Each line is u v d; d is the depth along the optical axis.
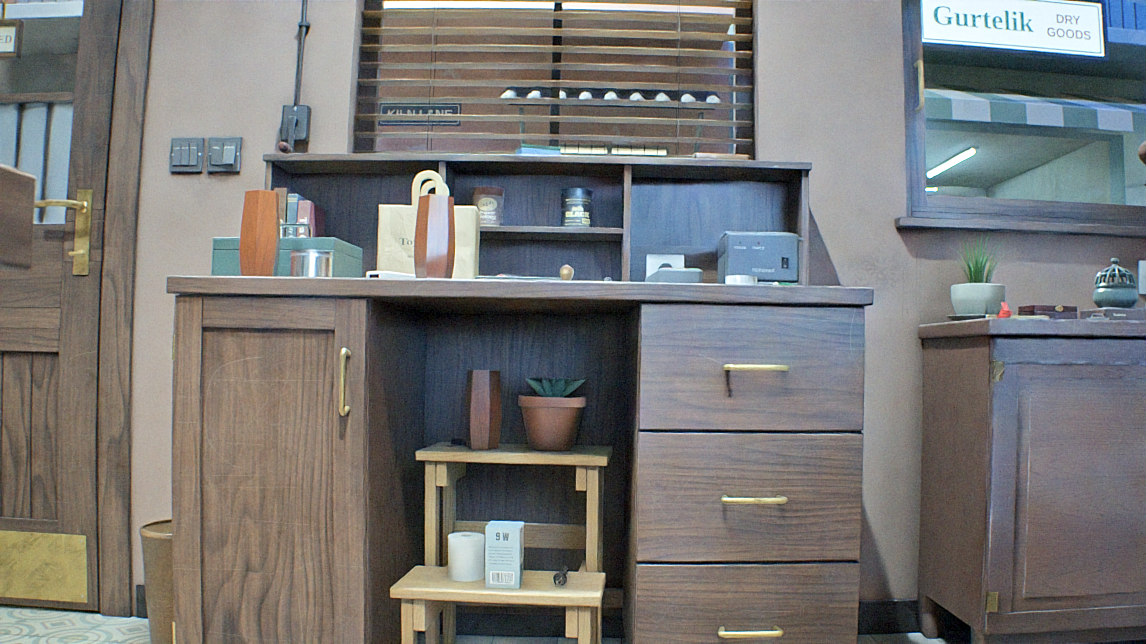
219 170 2.119
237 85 2.138
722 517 1.562
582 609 1.581
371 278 1.544
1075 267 2.211
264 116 2.138
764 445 1.570
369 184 2.130
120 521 2.072
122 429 2.081
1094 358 1.786
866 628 2.145
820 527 1.569
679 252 2.104
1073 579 1.775
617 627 2.120
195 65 2.135
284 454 1.542
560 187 2.149
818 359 1.579
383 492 1.679
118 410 2.082
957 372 1.960
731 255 1.773
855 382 1.581
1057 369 1.791
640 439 1.561
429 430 2.105
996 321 1.764
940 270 2.195
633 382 1.730
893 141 2.202
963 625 2.155
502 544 1.608
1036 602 1.772
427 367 2.110
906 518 2.170
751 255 1.773
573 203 2.044
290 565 1.535
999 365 1.775
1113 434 1.789
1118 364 1.795
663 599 1.553
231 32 2.142
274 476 1.540
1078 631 1.792
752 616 1.558
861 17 2.210
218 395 1.540
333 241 1.673
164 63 2.132
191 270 2.118
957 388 1.958
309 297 1.547
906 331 2.186
